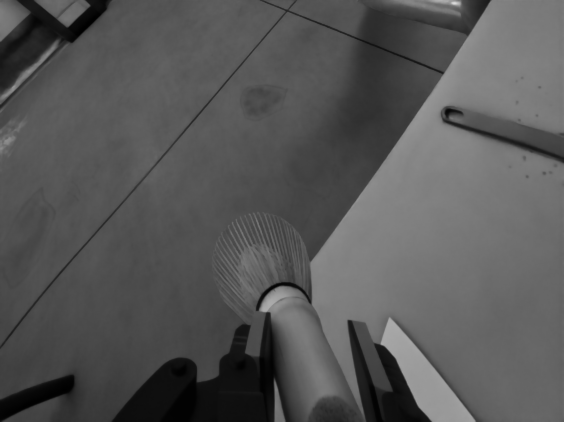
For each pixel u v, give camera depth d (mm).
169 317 1060
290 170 1179
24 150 2016
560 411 246
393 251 304
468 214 295
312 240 1009
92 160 1684
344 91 1265
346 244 326
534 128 310
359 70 1288
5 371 1247
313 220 1044
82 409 1058
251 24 1738
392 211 325
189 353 979
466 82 365
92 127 1844
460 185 310
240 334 145
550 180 287
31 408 1140
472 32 396
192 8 2091
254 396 100
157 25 2163
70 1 2512
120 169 1559
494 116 331
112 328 1126
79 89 2138
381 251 309
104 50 2286
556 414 246
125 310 1139
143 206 1374
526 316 259
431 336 268
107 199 1485
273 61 1516
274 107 1367
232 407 97
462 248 284
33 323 1286
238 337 143
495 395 252
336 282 310
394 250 304
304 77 1386
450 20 814
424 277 284
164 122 1609
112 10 2599
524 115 319
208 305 1028
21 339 1277
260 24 1706
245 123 1387
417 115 370
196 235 1193
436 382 257
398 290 287
